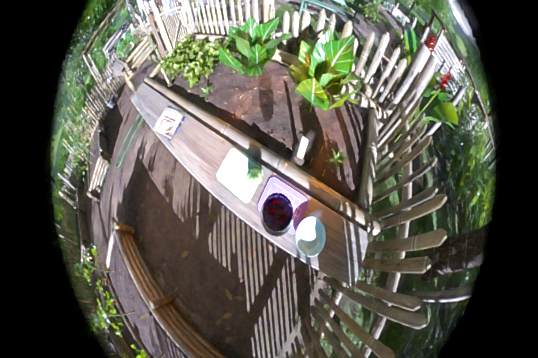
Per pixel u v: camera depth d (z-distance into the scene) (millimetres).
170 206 1211
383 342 617
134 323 448
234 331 837
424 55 370
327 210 521
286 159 659
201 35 1056
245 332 840
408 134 527
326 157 642
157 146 1461
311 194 560
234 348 766
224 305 926
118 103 1973
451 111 369
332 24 643
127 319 426
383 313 277
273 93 778
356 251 458
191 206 1223
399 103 672
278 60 906
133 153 1433
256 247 1119
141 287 640
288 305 941
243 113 727
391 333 606
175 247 1074
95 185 1014
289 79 812
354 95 767
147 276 819
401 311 203
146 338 429
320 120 713
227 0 3037
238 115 724
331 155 643
